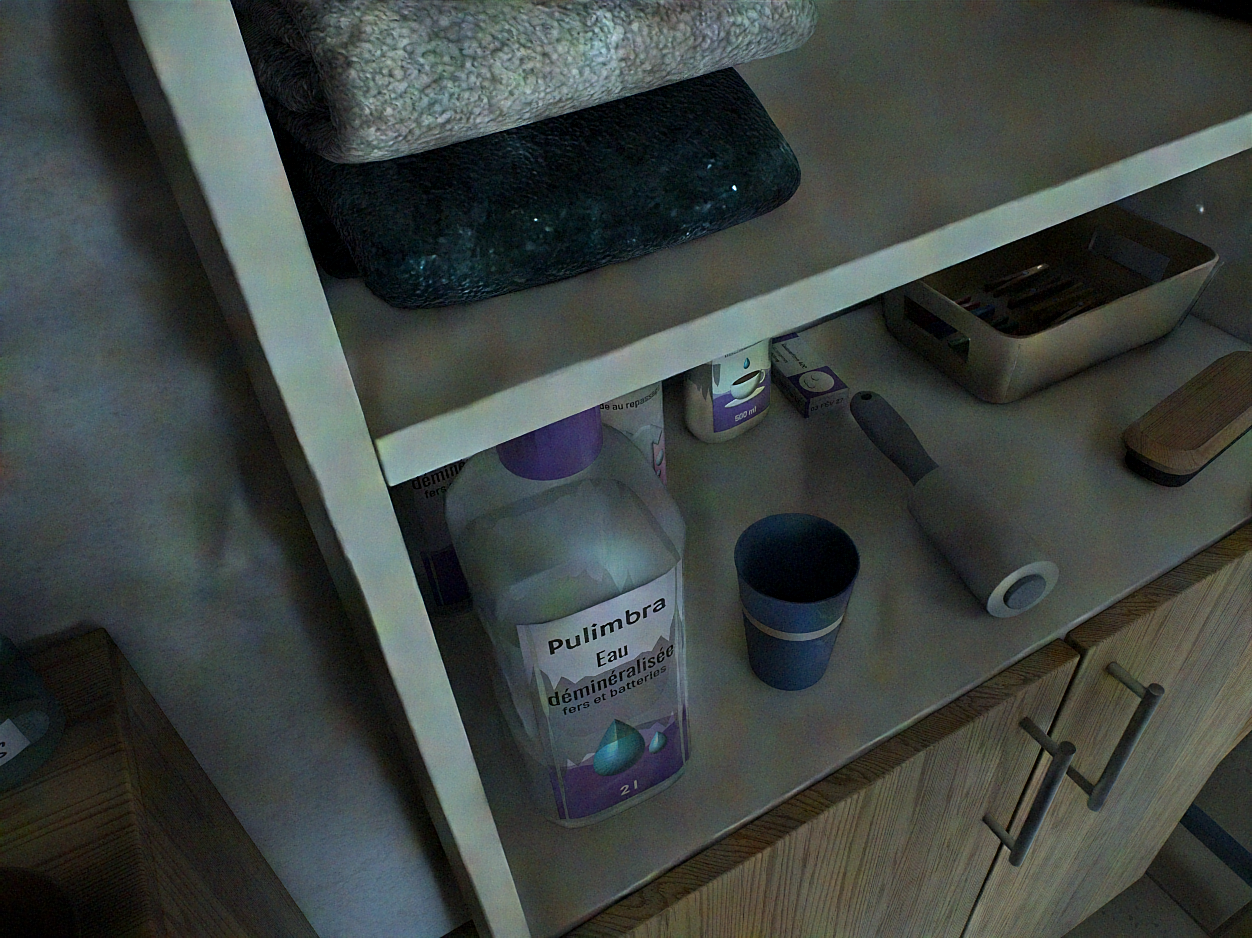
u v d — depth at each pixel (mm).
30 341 570
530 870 508
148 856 559
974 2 502
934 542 644
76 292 567
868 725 561
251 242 206
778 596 599
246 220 203
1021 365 737
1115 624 610
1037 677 583
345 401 241
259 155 197
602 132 308
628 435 649
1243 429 698
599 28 262
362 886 1083
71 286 564
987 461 728
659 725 487
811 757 548
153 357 613
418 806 1049
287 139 315
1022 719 608
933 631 610
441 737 341
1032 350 728
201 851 691
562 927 484
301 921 985
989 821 689
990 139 371
